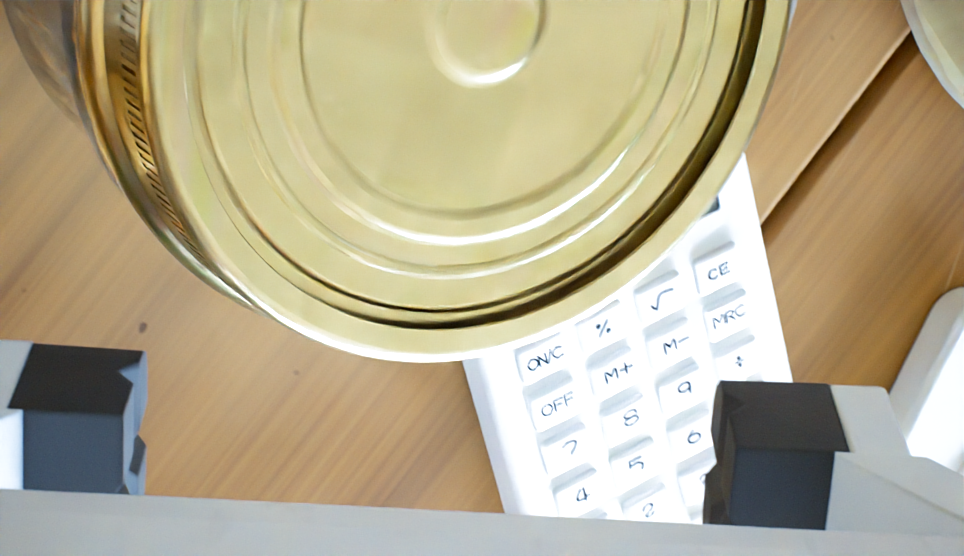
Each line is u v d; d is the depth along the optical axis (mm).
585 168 378
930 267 528
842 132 507
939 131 517
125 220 435
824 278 515
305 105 352
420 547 175
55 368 222
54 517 176
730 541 180
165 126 341
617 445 490
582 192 379
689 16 379
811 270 513
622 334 481
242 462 462
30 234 427
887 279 523
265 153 351
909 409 527
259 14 344
